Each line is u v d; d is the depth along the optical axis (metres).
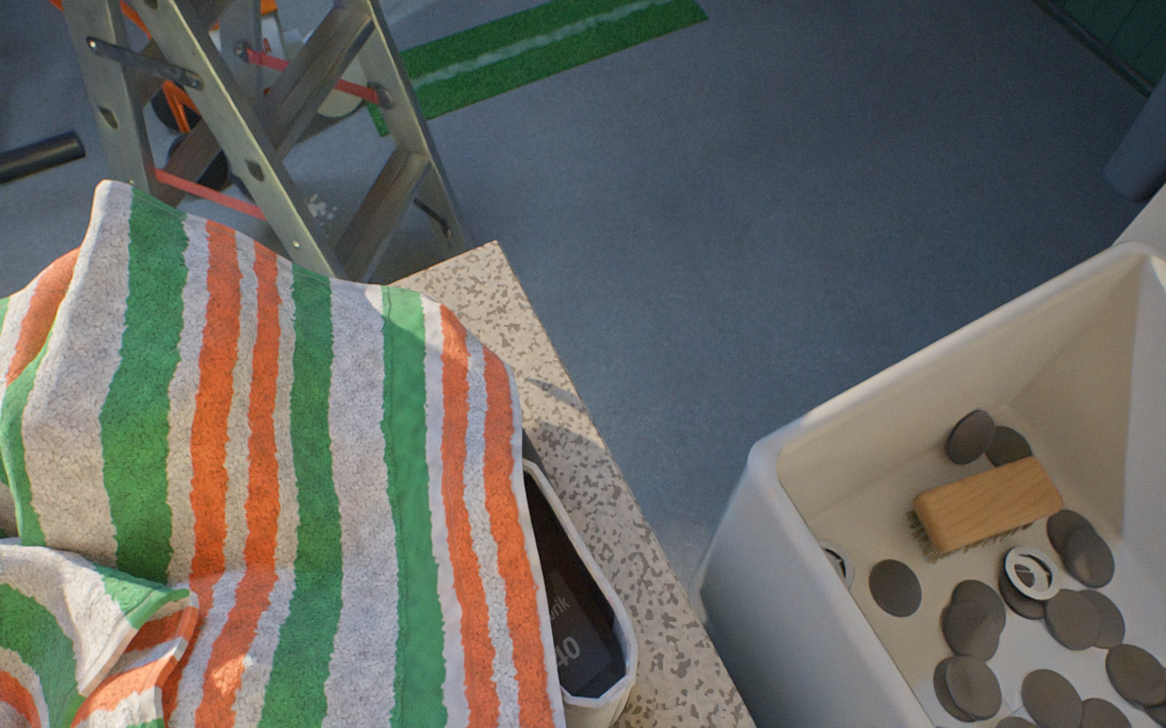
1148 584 0.724
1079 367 0.722
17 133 1.921
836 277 1.753
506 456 0.356
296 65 1.215
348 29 1.261
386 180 1.447
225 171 1.806
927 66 2.124
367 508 0.382
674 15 2.202
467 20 2.179
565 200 1.851
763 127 1.991
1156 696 0.662
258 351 0.357
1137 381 0.674
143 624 0.318
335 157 1.904
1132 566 0.732
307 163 1.892
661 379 1.610
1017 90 2.083
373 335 0.416
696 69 2.097
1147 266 0.634
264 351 0.361
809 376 1.622
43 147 1.823
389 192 1.432
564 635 0.389
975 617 0.692
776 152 1.947
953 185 1.904
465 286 0.517
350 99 1.950
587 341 1.653
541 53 2.107
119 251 0.337
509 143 1.942
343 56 1.228
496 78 2.053
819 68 2.110
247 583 0.341
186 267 0.349
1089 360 0.710
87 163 1.876
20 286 1.691
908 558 0.731
